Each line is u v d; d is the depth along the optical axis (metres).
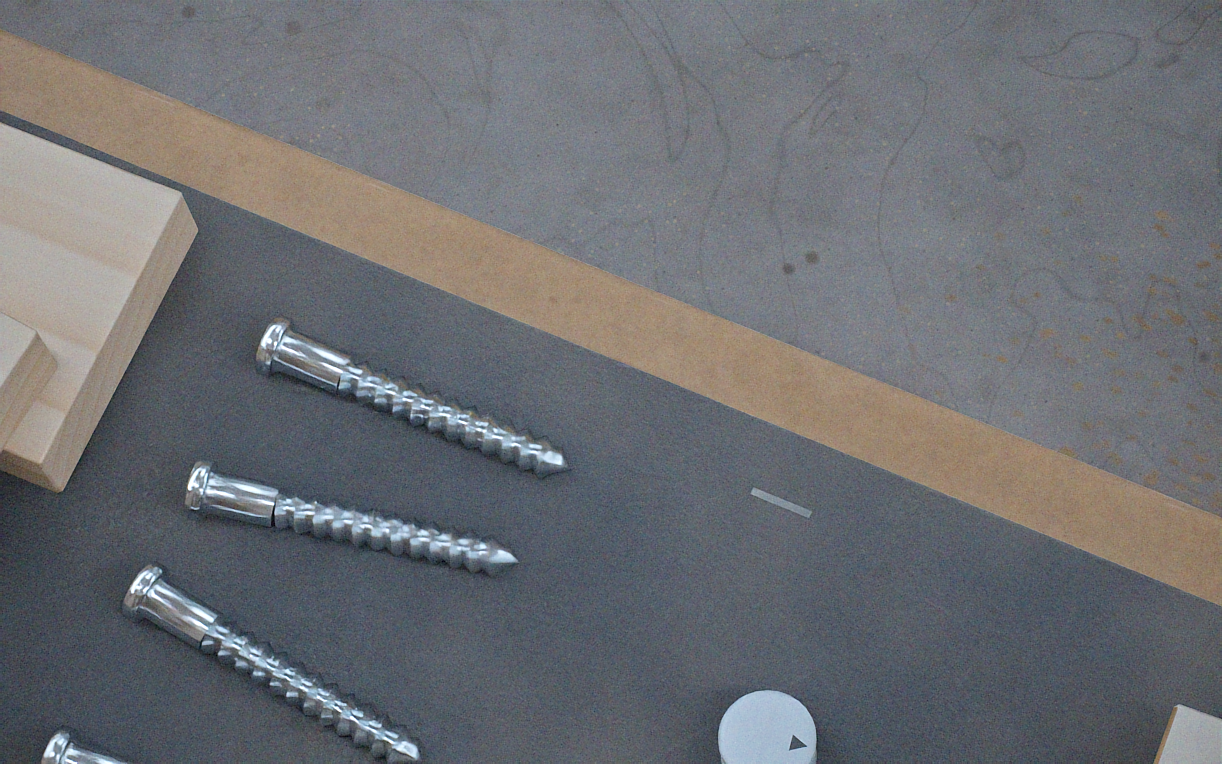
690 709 0.511
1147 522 0.521
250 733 0.515
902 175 1.418
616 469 0.526
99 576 0.525
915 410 0.530
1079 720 0.507
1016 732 0.507
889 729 0.508
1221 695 0.506
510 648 0.517
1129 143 1.416
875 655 0.512
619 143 1.432
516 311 0.541
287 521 0.522
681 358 0.536
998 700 0.508
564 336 0.539
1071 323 1.389
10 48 0.565
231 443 0.532
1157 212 1.402
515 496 0.526
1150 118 1.420
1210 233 1.399
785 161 1.424
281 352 0.529
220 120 0.558
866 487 0.522
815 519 0.521
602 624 0.517
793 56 1.442
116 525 0.528
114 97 0.560
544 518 0.524
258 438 0.532
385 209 0.549
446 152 1.436
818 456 0.525
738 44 1.445
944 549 0.518
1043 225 1.405
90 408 0.528
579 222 1.420
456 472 0.528
